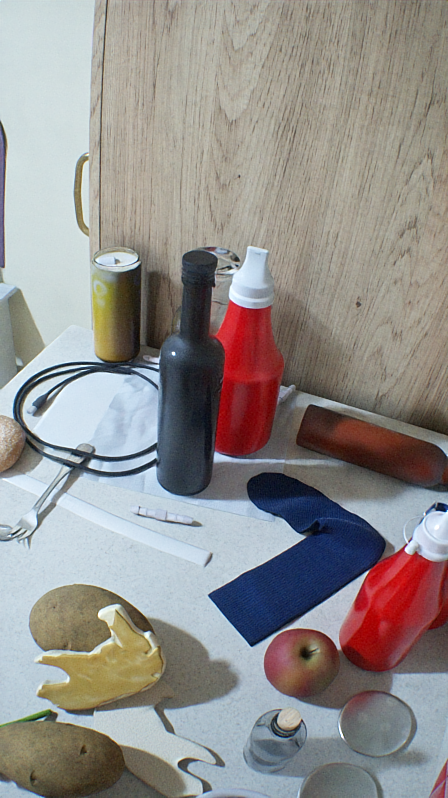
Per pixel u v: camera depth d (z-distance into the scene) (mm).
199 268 465
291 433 715
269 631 495
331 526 569
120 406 724
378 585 425
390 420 752
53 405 715
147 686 416
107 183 723
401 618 410
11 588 504
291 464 673
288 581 541
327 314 721
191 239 729
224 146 642
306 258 688
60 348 812
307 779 379
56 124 1407
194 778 374
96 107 666
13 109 1419
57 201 1548
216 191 679
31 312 1824
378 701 438
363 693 445
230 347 600
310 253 683
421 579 397
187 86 613
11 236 1676
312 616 514
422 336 689
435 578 397
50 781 315
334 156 605
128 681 414
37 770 317
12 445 617
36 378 754
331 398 791
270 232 686
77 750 335
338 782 376
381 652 440
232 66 582
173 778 373
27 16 1238
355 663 467
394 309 684
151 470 644
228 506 613
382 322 699
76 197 788
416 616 408
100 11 586
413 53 506
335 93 563
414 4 473
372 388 758
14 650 453
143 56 606
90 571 532
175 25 572
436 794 250
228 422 637
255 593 525
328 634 499
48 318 1811
